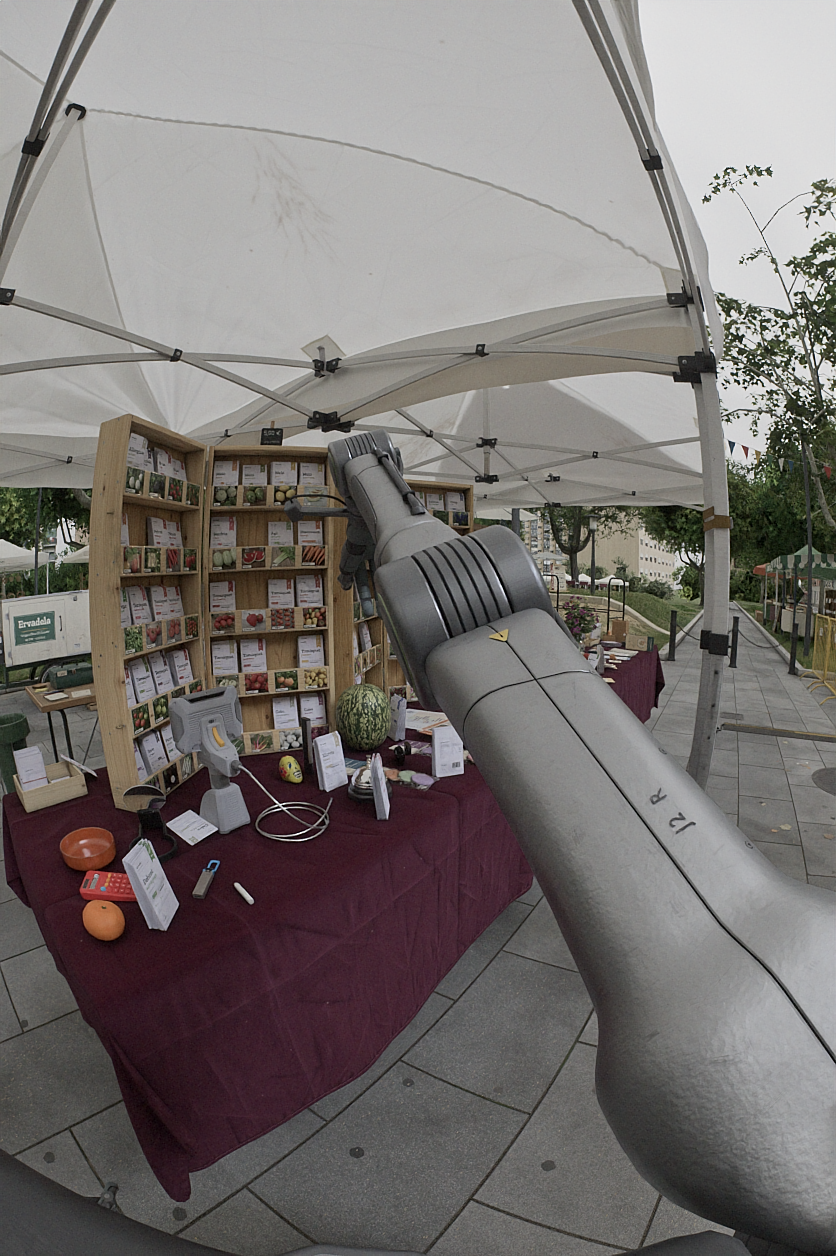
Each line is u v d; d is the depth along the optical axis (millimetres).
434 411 3642
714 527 1139
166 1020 448
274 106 524
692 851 148
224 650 1248
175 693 1043
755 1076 71
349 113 563
